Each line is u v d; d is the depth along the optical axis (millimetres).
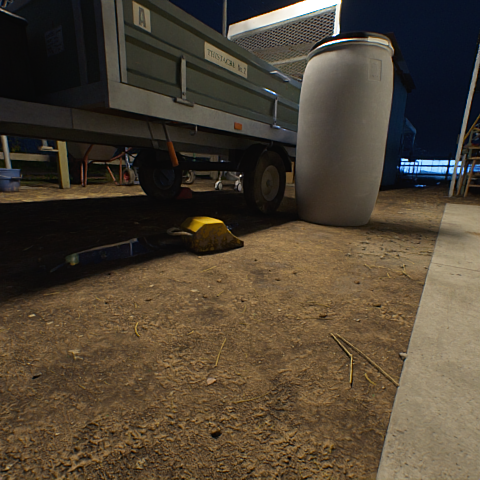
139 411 349
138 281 739
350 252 1081
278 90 1670
